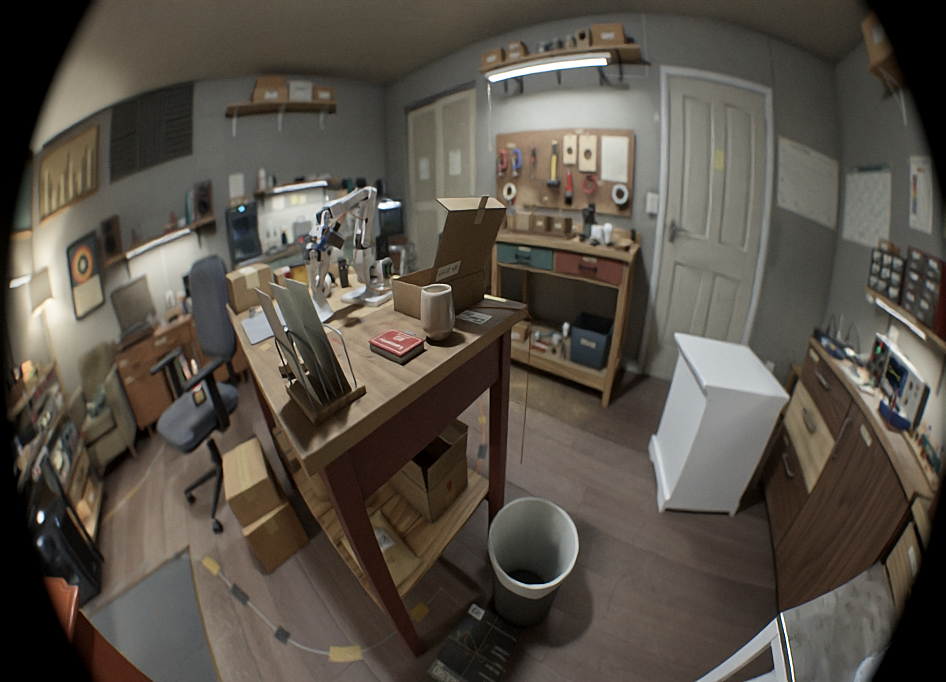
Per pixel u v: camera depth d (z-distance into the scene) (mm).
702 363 964
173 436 732
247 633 566
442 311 514
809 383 691
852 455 310
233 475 779
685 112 1356
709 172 1392
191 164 1392
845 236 684
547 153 2065
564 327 2179
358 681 570
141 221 1086
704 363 963
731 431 845
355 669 602
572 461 1427
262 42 1232
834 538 286
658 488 1169
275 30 1180
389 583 500
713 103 1193
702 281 1637
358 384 399
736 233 1380
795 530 534
